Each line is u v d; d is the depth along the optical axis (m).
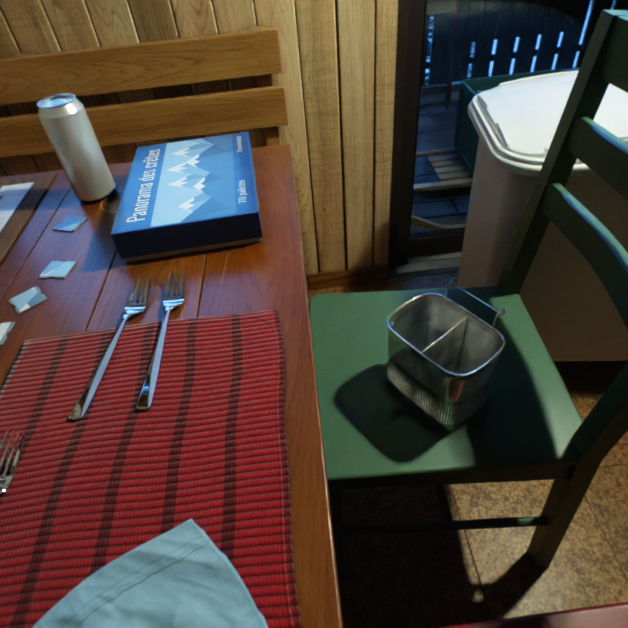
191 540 0.359
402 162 1.529
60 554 0.362
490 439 0.725
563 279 1.053
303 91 1.260
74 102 0.693
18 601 0.340
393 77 1.249
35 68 1.125
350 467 0.711
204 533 0.362
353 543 1.062
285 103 1.224
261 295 0.570
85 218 0.741
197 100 1.202
